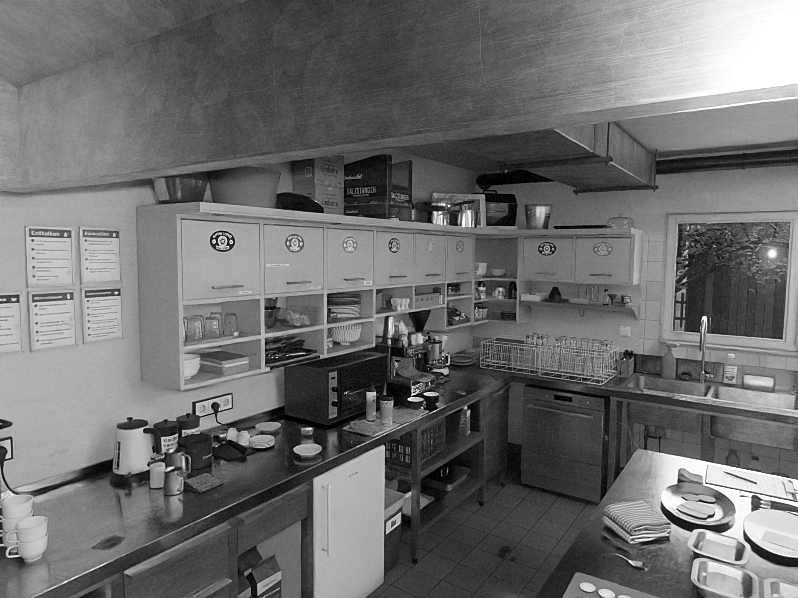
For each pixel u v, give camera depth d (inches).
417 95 25.84
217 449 99.73
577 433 154.76
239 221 96.40
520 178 180.14
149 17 35.87
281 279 105.47
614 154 116.48
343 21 28.10
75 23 38.62
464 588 116.63
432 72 25.31
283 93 30.86
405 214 134.76
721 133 129.88
